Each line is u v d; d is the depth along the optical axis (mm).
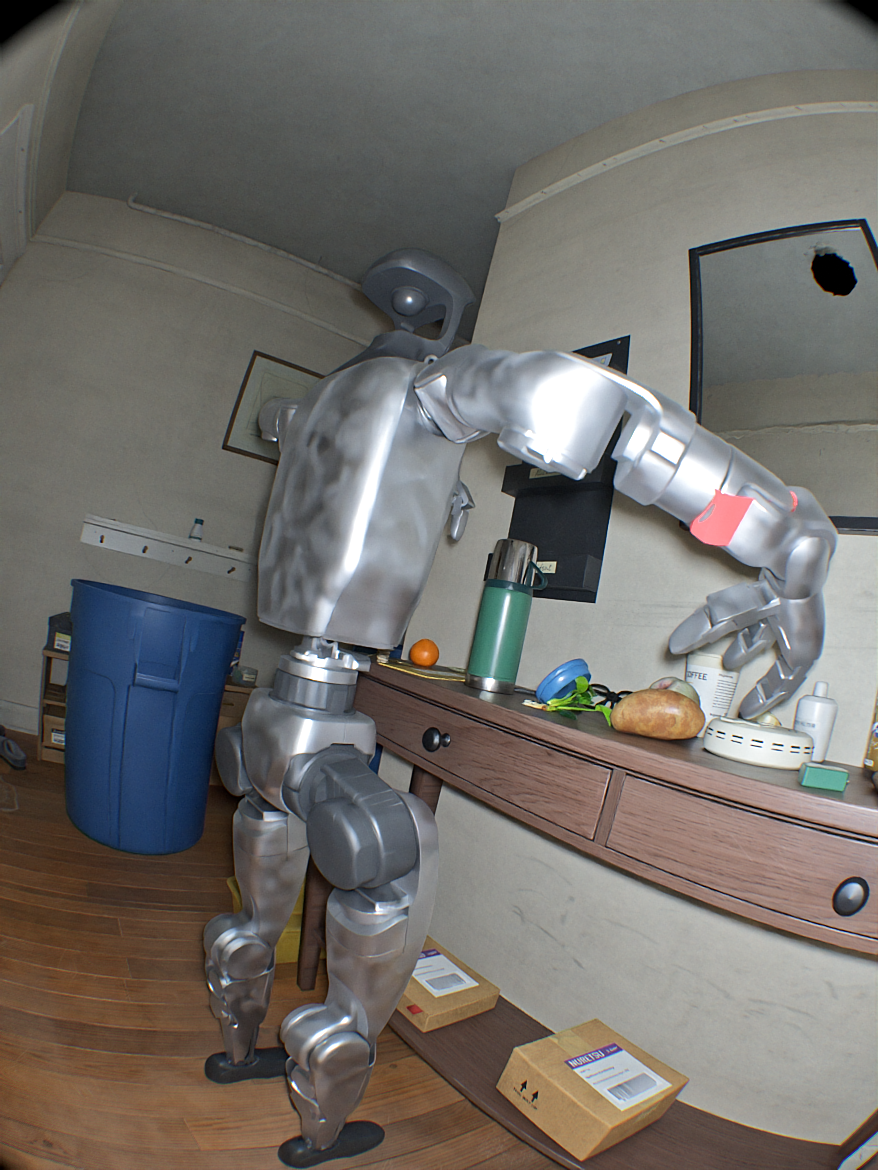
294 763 481
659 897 736
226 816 1825
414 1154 475
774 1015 491
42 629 1866
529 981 880
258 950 594
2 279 1342
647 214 1012
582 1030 594
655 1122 422
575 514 1064
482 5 679
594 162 1202
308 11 678
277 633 2602
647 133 1026
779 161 677
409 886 475
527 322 1314
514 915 960
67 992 579
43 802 1306
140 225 1821
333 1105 415
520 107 1206
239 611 2472
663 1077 454
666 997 653
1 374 1556
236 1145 388
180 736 1366
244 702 2151
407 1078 704
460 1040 663
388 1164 438
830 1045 380
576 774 555
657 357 954
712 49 616
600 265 1124
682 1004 625
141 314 1964
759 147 716
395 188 1797
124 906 998
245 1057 610
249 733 527
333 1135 444
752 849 379
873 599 572
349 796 460
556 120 1240
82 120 934
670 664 835
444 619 1341
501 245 1509
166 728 1341
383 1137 504
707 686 643
